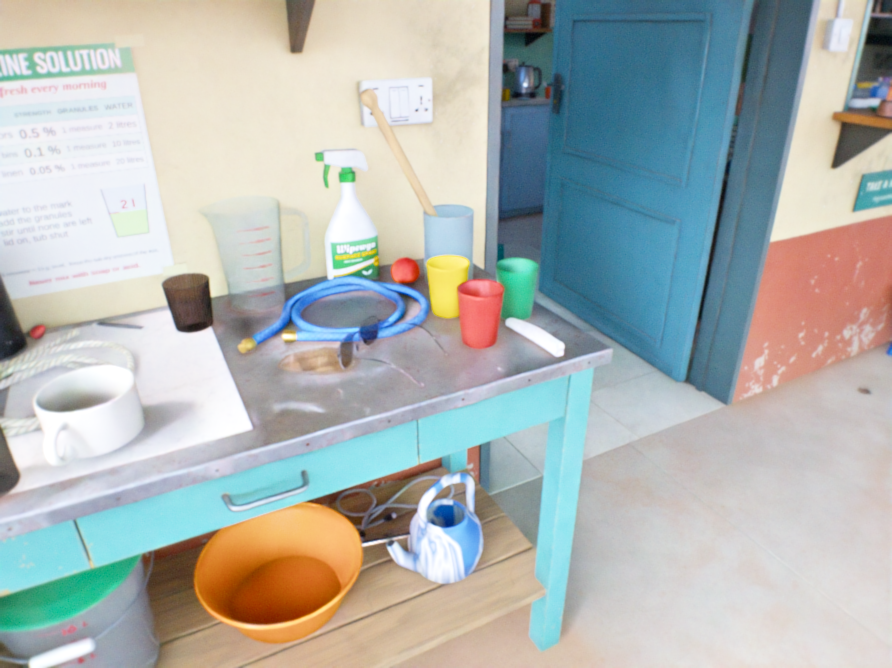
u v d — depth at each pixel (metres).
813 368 2.468
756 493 1.833
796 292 2.184
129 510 0.767
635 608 1.476
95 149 1.021
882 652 1.342
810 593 1.499
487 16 1.248
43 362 0.957
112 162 1.041
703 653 1.361
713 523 1.726
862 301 2.444
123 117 1.021
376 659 1.145
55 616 0.894
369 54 1.172
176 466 0.746
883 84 2.395
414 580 1.313
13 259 1.028
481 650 1.381
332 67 1.150
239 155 1.138
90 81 0.978
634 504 1.802
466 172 1.373
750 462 1.965
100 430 0.733
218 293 1.225
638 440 2.079
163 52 1.013
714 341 2.244
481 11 1.238
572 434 1.107
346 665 1.133
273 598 1.265
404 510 1.505
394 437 0.920
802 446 2.034
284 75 1.117
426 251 1.233
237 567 1.302
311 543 1.364
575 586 1.539
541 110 4.151
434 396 0.885
